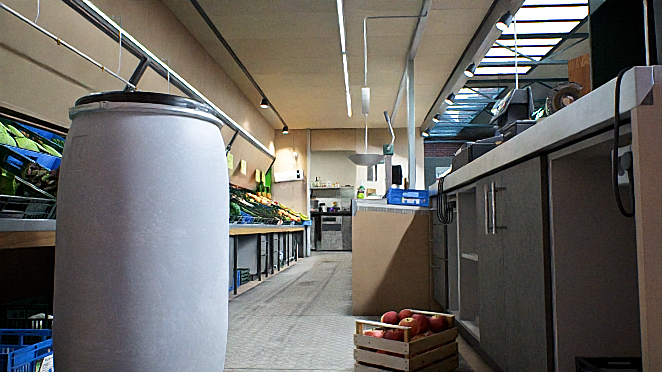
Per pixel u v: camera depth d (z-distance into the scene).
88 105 1.367
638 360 1.166
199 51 5.323
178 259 1.357
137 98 1.373
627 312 1.256
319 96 7.519
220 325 1.482
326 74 6.434
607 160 1.285
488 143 2.244
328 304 3.764
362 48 5.499
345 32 4.987
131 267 1.304
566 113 1.098
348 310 3.492
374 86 6.991
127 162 1.326
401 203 3.367
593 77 1.330
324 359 2.204
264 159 9.243
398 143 9.864
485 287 1.901
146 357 1.302
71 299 1.321
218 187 1.490
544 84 12.404
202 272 1.411
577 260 1.272
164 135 1.371
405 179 5.604
